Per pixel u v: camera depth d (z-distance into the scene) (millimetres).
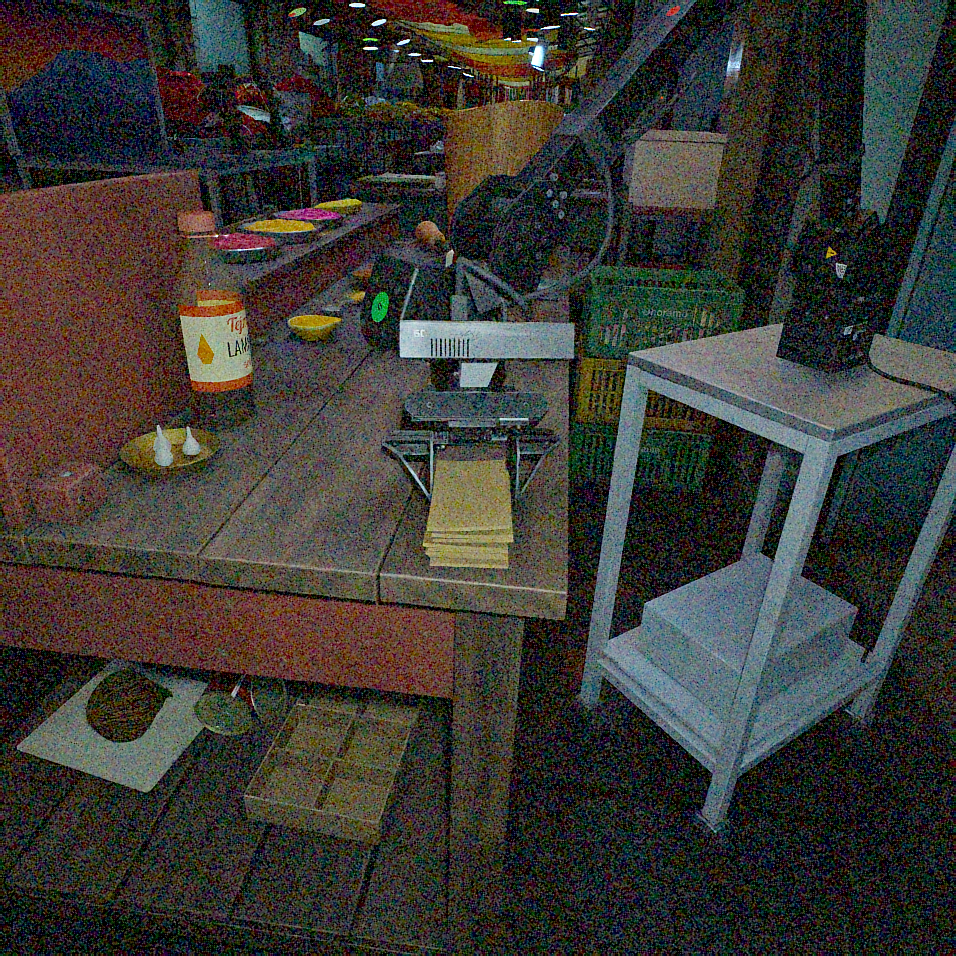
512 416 534
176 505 578
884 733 1340
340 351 961
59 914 856
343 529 553
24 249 510
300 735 1043
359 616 579
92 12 4216
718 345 1012
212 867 862
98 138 4376
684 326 1945
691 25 610
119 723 979
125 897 826
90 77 4254
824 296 895
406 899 834
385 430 727
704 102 5557
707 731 1049
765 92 2472
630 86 565
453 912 732
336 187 8679
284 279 1085
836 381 885
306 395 809
